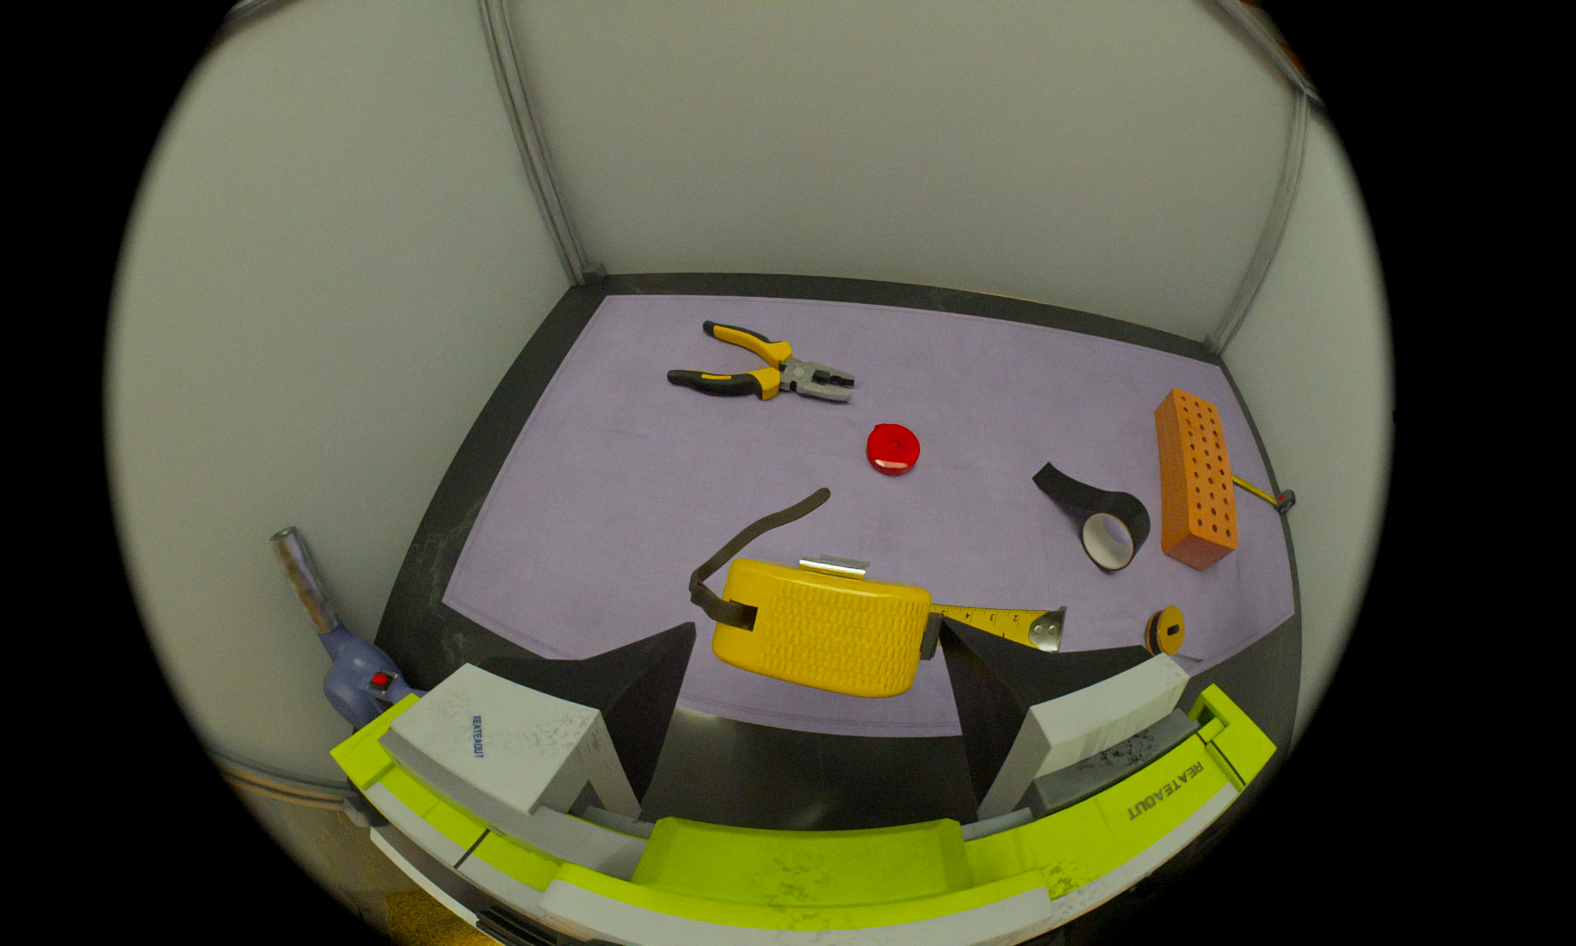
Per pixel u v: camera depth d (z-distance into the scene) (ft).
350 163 0.651
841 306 1.664
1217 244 0.904
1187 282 1.149
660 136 1.415
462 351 1.348
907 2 0.818
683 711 0.772
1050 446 1.116
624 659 0.272
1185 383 1.174
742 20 0.994
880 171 1.373
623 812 0.169
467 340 1.369
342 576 0.753
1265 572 0.483
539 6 0.926
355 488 0.861
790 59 1.093
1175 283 1.194
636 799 0.191
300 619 0.531
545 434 1.366
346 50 0.408
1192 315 1.255
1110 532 0.879
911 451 1.125
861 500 1.099
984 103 1.030
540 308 1.811
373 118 0.662
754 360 1.500
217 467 0.327
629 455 1.275
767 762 0.675
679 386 1.451
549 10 0.948
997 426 1.198
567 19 0.992
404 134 0.817
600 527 1.115
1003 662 0.212
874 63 1.040
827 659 0.269
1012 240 1.425
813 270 1.814
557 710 0.179
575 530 1.112
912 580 0.930
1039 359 1.370
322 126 0.483
